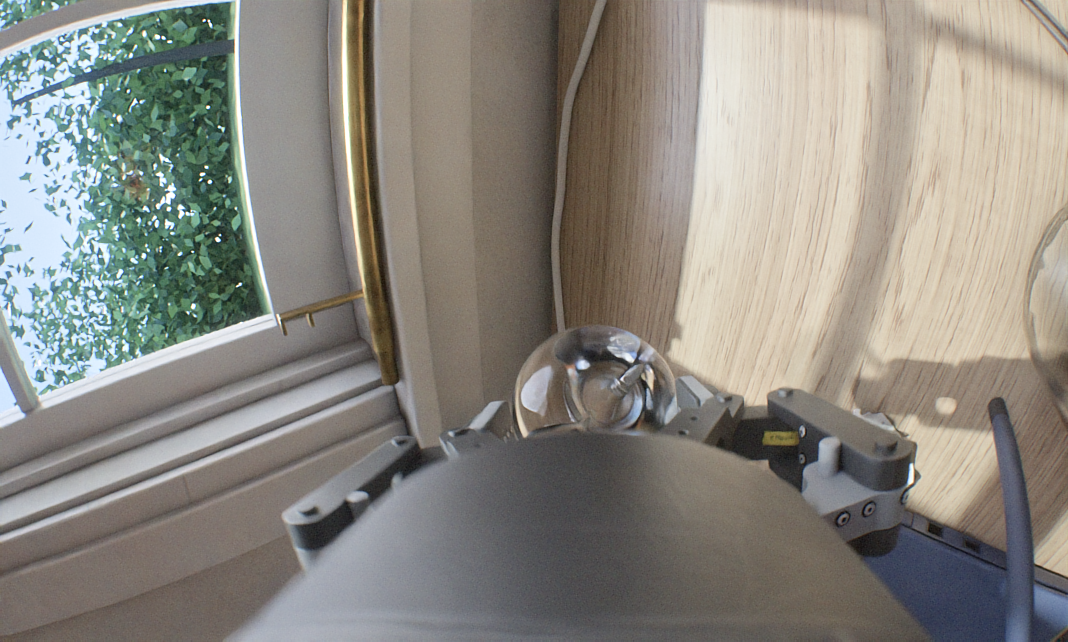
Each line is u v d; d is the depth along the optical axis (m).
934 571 0.149
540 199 0.373
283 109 0.238
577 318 0.372
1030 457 0.115
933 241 0.153
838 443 0.070
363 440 0.293
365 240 0.237
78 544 0.126
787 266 0.223
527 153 0.345
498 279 0.368
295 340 0.300
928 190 0.149
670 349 0.306
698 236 0.263
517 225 0.364
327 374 0.308
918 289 0.165
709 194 0.248
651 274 0.300
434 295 0.308
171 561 0.183
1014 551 0.061
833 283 0.204
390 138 0.218
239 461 0.226
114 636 0.141
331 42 0.242
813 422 0.083
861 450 0.063
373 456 0.111
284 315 0.247
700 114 0.235
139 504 0.169
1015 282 0.119
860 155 0.172
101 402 0.183
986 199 0.124
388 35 0.193
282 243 0.271
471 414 0.377
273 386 0.275
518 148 0.336
